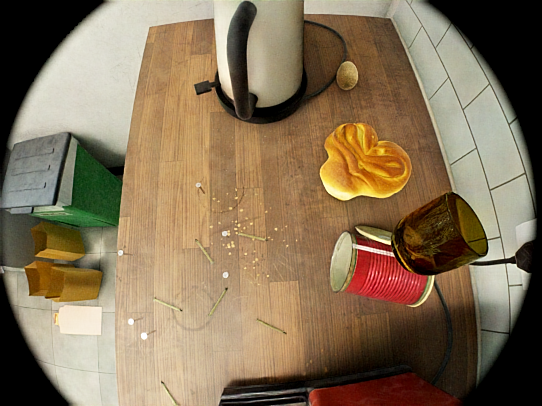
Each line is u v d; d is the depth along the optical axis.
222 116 0.441
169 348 0.346
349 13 0.555
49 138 0.845
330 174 0.379
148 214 0.396
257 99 0.386
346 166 0.369
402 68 0.473
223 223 0.392
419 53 0.448
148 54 0.485
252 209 0.398
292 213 0.396
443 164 0.418
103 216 1.116
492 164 0.316
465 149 0.369
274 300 0.363
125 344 0.346
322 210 0.397
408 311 0.357
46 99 0.719
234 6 0.255
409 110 0.446
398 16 0.488
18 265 0.998
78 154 0.925
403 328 0.351
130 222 0.393
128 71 0.686
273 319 0.357
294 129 0.434
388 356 0.342
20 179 0.804
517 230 0.242
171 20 0.546
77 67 0.628
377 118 0.441
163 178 0.412
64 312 1.147
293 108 0.426
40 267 1.001
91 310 1.185
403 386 0.264
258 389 0.314
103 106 0.820
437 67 0.404
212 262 0.370
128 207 0.400
